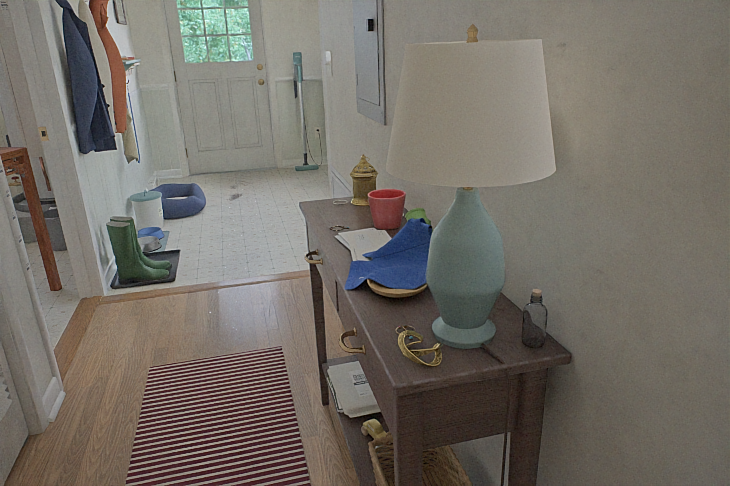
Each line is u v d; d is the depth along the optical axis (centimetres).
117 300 302.4
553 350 93.4
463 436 97.1
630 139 73.6
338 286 135.5
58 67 278.3
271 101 579.9
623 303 78.9
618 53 73.8
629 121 73.3
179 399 215.5
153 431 198.2
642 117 71.0
